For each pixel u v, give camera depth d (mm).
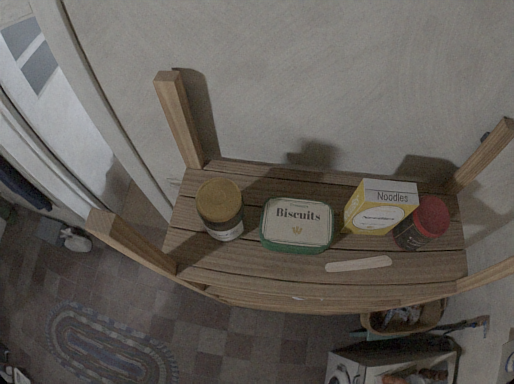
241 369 1511
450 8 285
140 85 517
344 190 621
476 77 364
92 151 1773
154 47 434
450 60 356
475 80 370
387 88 436
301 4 342
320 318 1732
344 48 389
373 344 1571
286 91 484
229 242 552
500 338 619
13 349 1226
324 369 1491
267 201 544
